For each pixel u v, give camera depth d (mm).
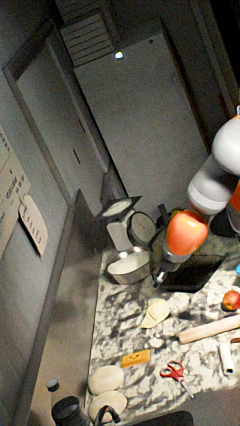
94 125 4333
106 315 2637
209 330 2225
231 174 2019
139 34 4248
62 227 2836
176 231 2157
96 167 4040
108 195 3889
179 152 4307
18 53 3109
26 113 2866
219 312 2350
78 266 2692
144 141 4282
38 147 2916
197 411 1951
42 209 2652
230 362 2044
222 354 2089
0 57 2843
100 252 3137
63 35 4037
